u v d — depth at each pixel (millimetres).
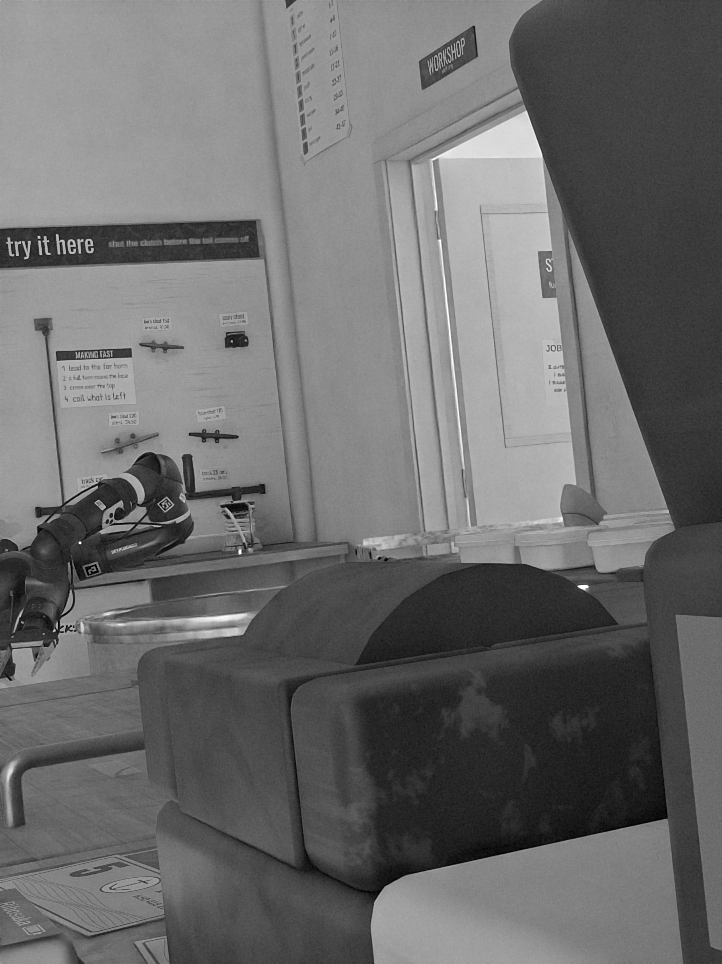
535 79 226
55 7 5404
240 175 5647
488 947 223
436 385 4915
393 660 340
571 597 360
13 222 5316
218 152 5617
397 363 4926
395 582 361
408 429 4900
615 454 3886
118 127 5475
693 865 174
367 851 301
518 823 313
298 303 5652
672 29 197
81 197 5413
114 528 5374
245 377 5585
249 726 346
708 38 192
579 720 320
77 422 5338
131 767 1060
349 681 312
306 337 5615
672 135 205
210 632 2530
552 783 316
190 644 427
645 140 210
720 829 168
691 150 202
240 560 5046
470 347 4933
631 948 206
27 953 473
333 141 5226
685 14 194
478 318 4951
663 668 176
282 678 329
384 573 374
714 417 219
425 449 4904
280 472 5622
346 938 306
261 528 5585
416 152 4812
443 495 4922
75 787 1006
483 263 4968
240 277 5592
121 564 3987
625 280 225
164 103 5545
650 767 326
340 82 5141
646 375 230
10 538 5233
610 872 245
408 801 304
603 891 235
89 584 4849
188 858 398
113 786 995
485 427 4944
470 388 4926
